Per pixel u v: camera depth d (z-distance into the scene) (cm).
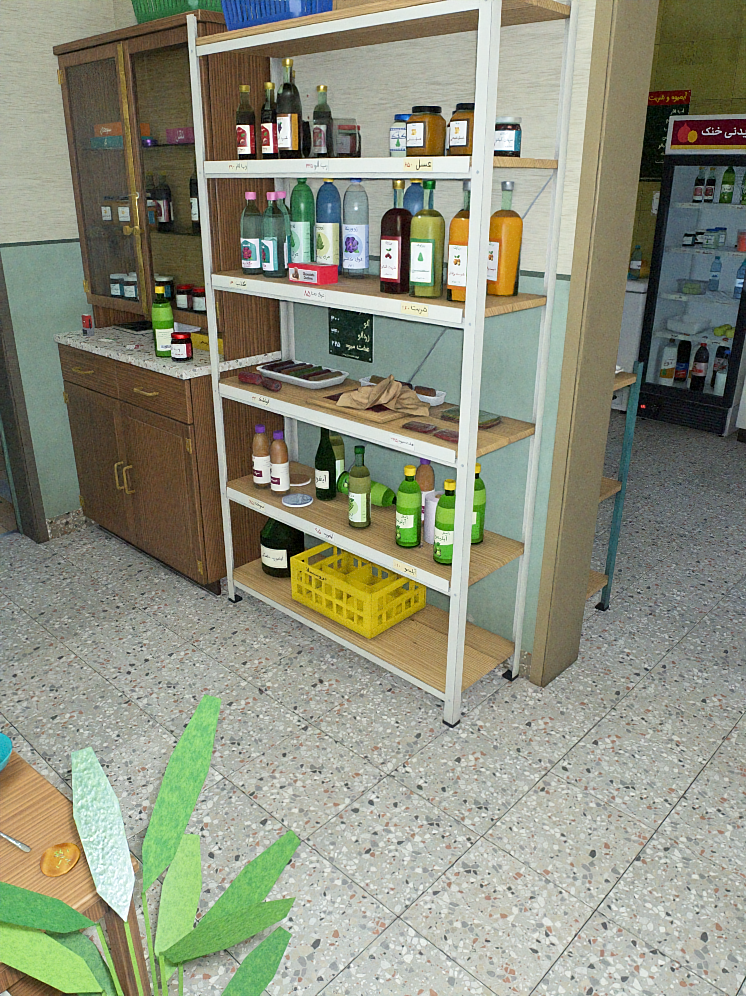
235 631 261.4
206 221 226.9
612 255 190.4
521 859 173.9
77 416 307.7
